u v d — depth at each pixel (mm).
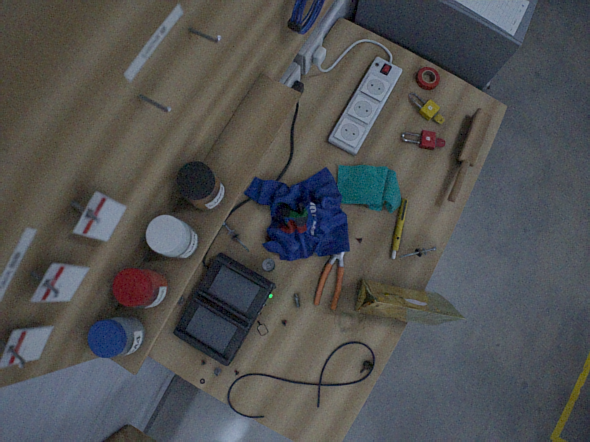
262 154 697
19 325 394
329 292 926
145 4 339
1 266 327
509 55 939
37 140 303
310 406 879
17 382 433
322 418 875
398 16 1037
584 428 1656
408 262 941
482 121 955
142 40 367
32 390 510
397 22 1062
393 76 999
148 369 1132
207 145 675
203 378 886
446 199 970
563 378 1703
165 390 1575
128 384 1001
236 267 873
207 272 887
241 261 935
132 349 589
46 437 623
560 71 1993
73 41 284
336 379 891
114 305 635
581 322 1752
